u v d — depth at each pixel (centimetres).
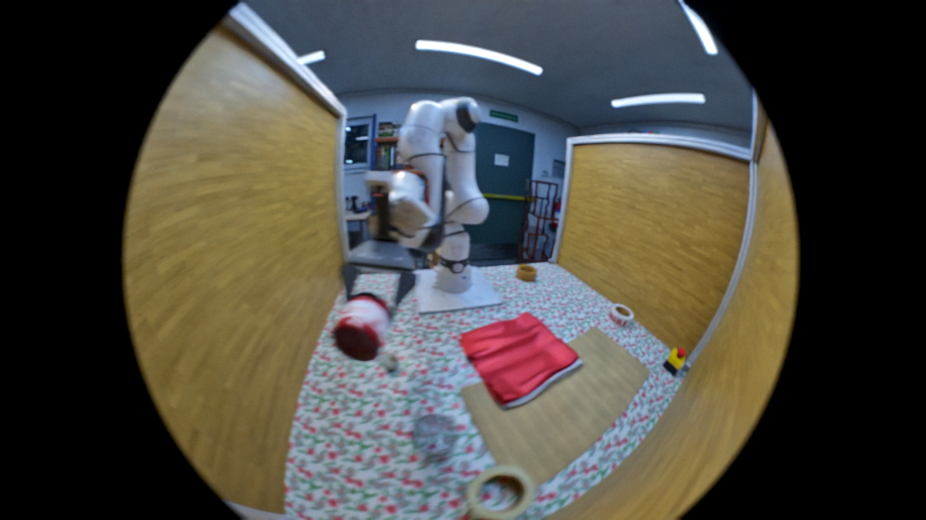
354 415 28.6
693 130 66.3
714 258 24.5
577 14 33.1
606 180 71.0
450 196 65.9
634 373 35.7
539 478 17.5
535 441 25.5
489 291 79.6
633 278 61.9
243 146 14.7
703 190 25.6
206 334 8.4
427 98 191.4
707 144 17.3
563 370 40.7
